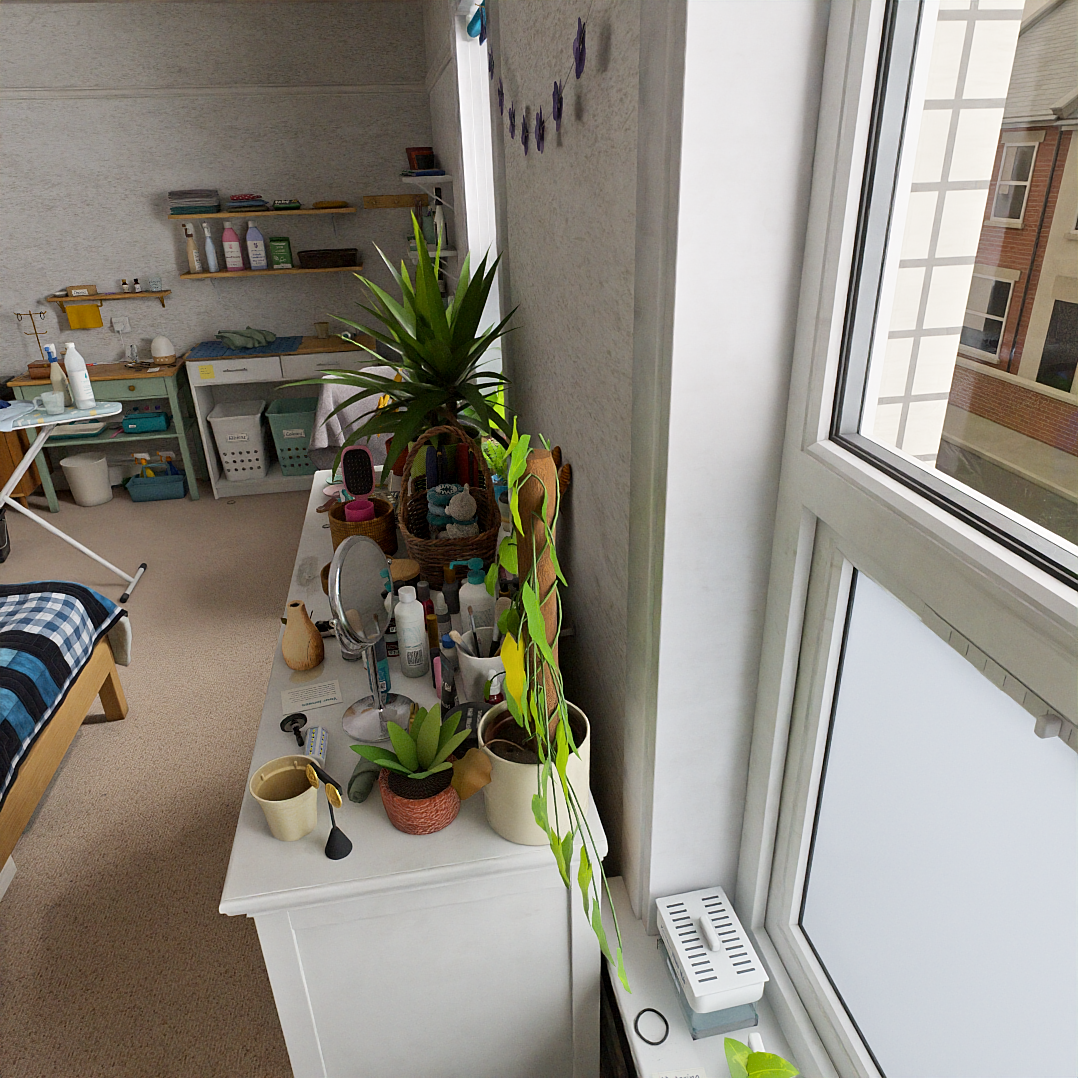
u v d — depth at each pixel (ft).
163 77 14.010
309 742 4.022
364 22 14.182
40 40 13.503
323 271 15.045
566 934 3.886
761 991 3.506
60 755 7.805
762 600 3.318
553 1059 4.273
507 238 6.707
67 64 13.701
